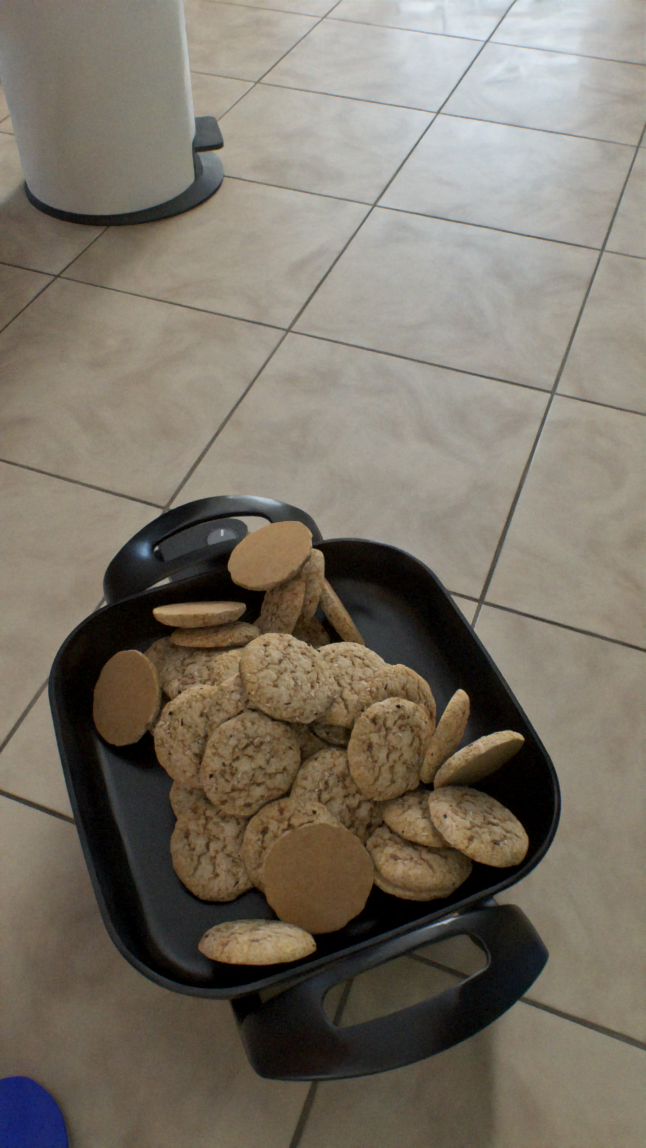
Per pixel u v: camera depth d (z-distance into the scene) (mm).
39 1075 614
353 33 1799
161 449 1016
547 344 1144
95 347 1137
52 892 694
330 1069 510
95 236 1307
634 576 899
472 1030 516
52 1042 627
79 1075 614
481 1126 596
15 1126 579
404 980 654
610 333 1159
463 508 959
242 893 627
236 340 1147
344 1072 508
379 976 656
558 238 1307
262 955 543
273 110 1574
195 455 1010
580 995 648
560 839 723
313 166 1444
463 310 1191
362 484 982
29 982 652
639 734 785
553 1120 598
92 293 1214
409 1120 598
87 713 717
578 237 1308
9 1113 583
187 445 1021
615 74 1675
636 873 705
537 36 1791
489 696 699
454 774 628
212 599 765
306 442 1025
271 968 594
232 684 629
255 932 562
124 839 652
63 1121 581
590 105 1590
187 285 1227
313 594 707
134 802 672
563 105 1590
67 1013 639
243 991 541
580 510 957
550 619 865
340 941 606
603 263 1264
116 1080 612
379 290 1220
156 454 1011
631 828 729
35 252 1279
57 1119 580
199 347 1138
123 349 1135
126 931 591
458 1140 591
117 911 594
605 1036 631
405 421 1048
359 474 991
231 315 1182
